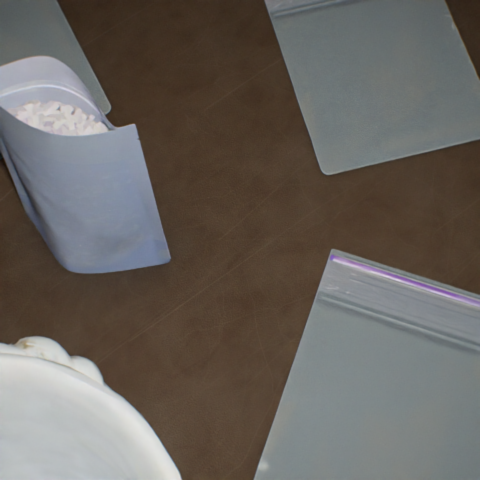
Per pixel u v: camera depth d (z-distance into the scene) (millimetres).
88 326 699
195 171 750
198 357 688
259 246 723
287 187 743
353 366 684
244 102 776
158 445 417
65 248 685
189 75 787
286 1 817
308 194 741
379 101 775
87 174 581
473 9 811
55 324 700
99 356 689
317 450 659
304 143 759
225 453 659
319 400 674
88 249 679
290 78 785
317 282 711
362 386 678
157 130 766
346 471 653
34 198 645
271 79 785
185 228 730
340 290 708
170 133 765
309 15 811
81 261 697
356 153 755
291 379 680
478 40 798
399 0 816
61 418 458
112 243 674
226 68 790
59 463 531
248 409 672
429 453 658
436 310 700
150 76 787
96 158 562
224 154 756
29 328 698
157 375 683
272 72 787
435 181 744
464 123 765
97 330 697
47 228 682
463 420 667
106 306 705
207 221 732
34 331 697
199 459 658
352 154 755
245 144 760
